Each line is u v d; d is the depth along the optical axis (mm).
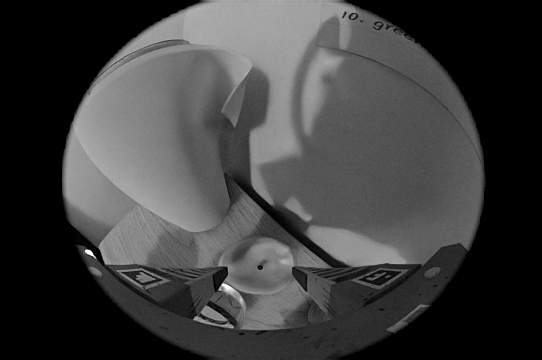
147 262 125
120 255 105
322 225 153
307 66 54
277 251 117
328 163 94
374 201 79
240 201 218
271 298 131
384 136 52
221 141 170
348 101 55
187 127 67
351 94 51
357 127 61
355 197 92
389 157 56
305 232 205
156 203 85
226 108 62
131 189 61
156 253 141
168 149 63
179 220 124
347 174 87
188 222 136
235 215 203
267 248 118
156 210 94
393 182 61
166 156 65
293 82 69
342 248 150
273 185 183
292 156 119
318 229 167
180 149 70
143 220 168
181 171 81
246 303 121
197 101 65
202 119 93
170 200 92
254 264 111
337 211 118
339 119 66
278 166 146
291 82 70
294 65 58
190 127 69
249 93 103
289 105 85
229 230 189
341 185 97
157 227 169
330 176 100
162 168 68
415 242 57
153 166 62
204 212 139
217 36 61
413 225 56
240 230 191
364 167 73
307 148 100
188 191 99
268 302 126
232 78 73
